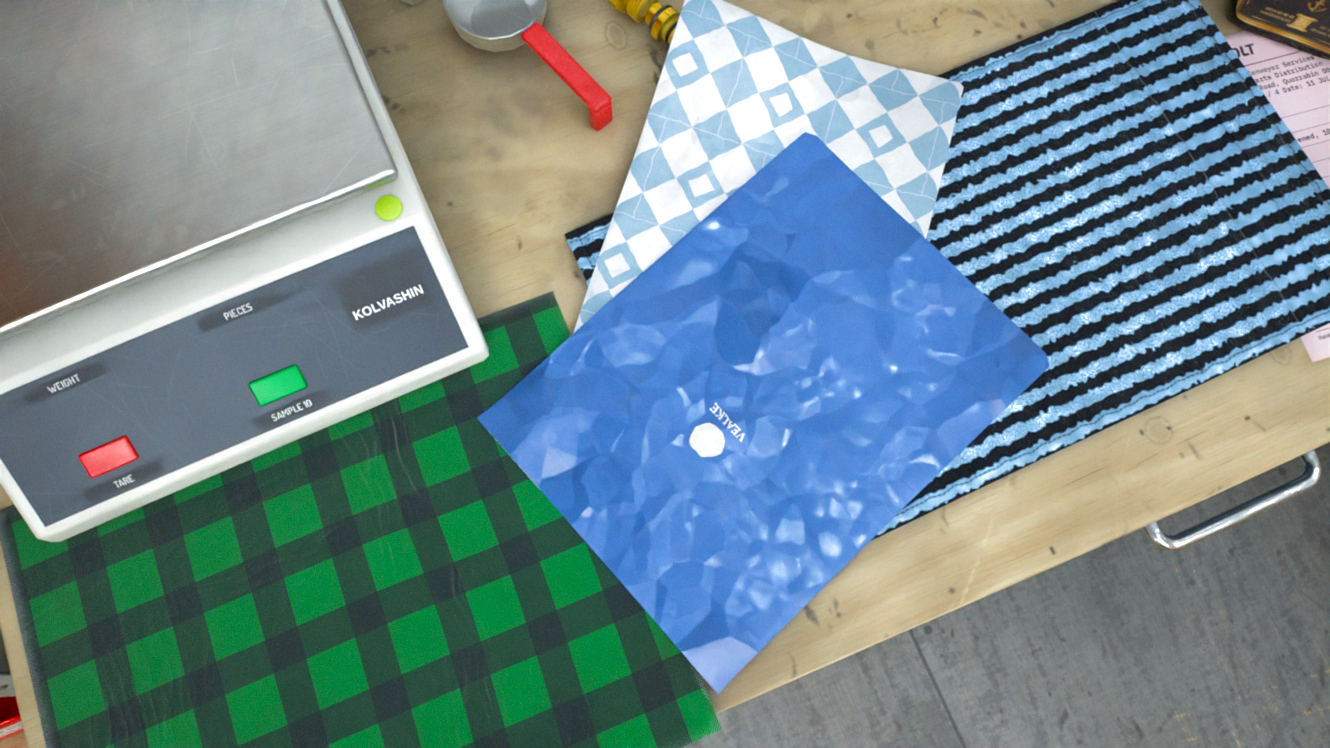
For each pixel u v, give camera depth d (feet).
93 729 1.665
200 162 1.612
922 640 4.630
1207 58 2.003
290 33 1.678
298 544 1.749
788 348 1.826
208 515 1.763
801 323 1.839
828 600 1.725
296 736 1.662
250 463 1.789
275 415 1.686
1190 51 2.008
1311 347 1.851
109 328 1.589
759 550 1.726
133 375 1.611
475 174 1.949
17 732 2.932
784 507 1.746
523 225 1.919
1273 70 2.013
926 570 1.739
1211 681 4.578
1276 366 1.841
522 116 1.984
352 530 1.756
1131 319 1.850
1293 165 1.938
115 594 1.726
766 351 1.824
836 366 1.816
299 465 1.788
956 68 1.995
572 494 1.767
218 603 1.722
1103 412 1.803
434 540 1.751
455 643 1.703
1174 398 1.824
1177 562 4.728
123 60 1.665
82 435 1.619
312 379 1.684
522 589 1.727
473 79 2.007
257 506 1.768
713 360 1.820
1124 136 1.954
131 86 1.651
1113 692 4.567
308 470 1.785
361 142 1.622
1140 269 1.877
